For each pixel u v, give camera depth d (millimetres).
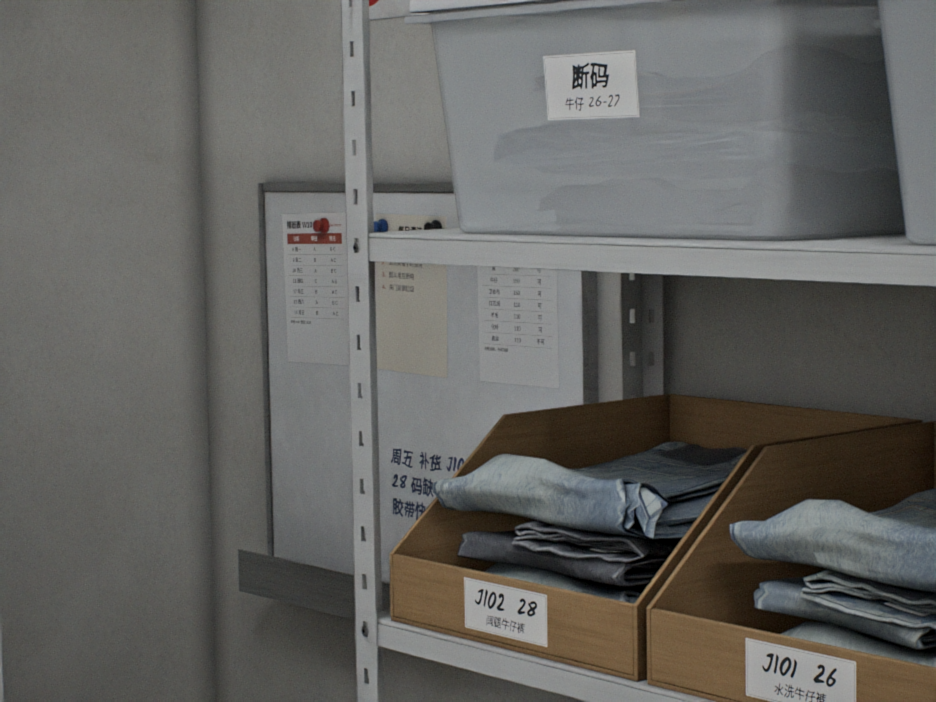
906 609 1808
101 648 3146
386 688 2954
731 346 2420
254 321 3133
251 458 3164
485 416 2735
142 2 3130
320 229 2952
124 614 3168
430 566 2160
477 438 2750
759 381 2392
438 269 2785
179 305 3201
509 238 2025
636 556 2033
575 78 1994
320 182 2987
